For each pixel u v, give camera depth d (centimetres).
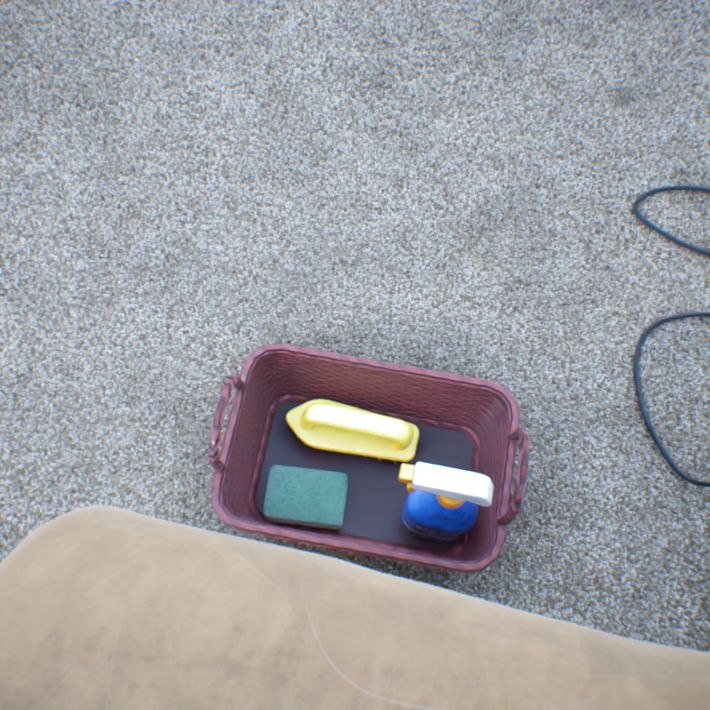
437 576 107.8
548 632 50.4
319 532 107.7
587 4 140.7
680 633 105.9
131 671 44.6
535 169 129.0
